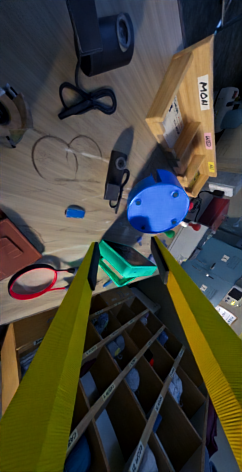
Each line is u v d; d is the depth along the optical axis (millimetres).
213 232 723
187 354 1784
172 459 1236
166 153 326
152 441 1013
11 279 230
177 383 1432
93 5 132
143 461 941
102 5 161
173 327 2317
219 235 1998
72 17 127
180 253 662
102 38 148
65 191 222
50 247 253
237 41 1602
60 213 234
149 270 345
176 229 660
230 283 1553
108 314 1839
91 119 198
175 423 1228
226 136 2052
